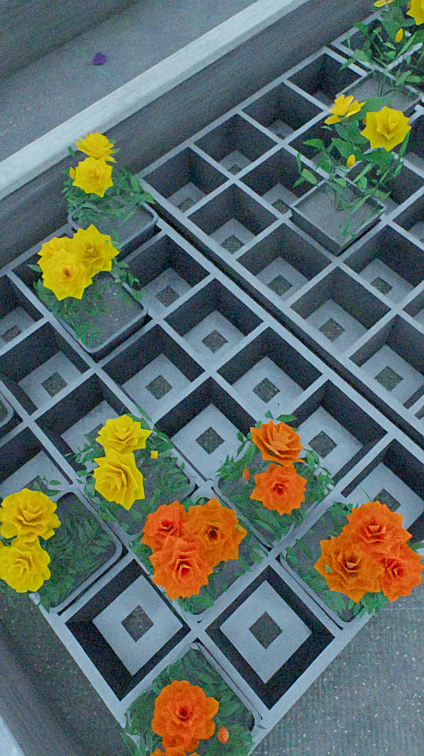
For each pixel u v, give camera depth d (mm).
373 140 473
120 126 597
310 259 593
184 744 302
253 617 472
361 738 435
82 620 457
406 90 645
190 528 352
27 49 837
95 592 440
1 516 358
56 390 573
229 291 559
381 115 464
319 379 511
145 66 846
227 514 360
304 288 555
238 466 414
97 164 490
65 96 824
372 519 351
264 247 597
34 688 437
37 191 578
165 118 638
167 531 364
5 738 356
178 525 355
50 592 406
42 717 412
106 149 502
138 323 540
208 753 356
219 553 345
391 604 475
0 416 493
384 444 483
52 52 868
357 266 602
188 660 384
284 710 401
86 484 426
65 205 622
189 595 345
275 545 430
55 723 423
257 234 641
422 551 444
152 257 599
